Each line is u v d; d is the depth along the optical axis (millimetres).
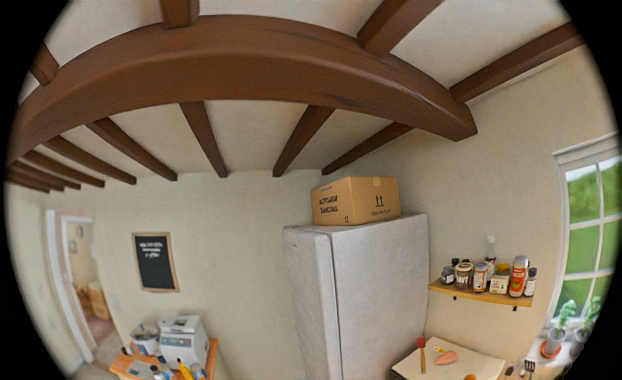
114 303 663
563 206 212
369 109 417
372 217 789
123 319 667
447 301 676
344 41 287
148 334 600
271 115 653
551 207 233
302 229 927
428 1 142
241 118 635
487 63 285
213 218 1219
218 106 523
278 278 1323
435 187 814
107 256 750
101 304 1130
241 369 1007
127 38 115
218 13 197
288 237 966
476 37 212
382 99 370
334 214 883
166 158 830
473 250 588
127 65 126
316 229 796
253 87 294
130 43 121
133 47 125
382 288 655
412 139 934
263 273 1288
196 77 224
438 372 348
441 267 755
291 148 860
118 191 897
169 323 715
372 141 939
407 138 969
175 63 176
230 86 275
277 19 237
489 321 404
